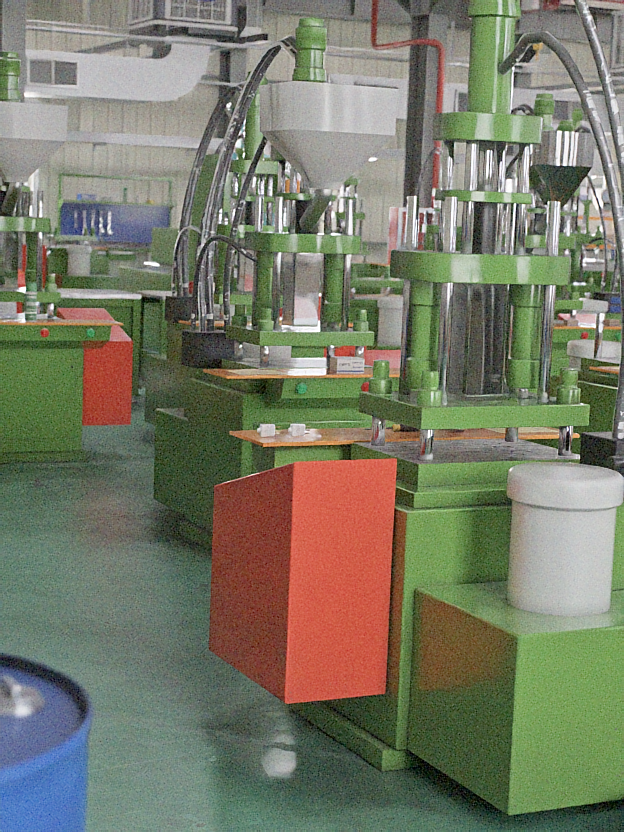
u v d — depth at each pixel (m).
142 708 4.739
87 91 19.347
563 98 22.138
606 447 4.238
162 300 11.854
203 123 24.993
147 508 7.858
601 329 7.879
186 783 4.138
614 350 8.328
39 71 19.745
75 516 7.587
